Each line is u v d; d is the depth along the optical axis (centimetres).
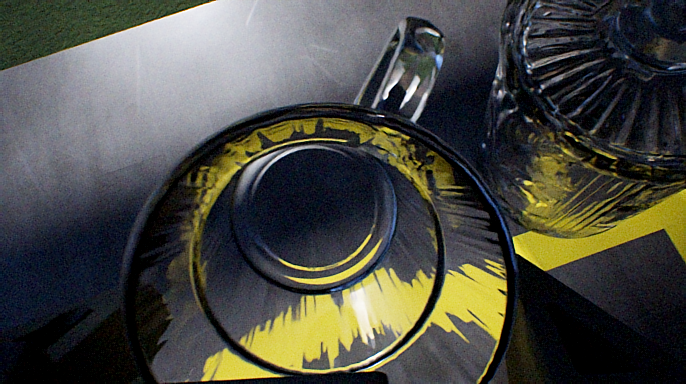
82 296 40.6
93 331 9.6
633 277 37.4
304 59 46.8
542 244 38.8
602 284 37.4
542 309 10.7
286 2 49.4
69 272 41.4
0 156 46.0
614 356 9.9
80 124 46.5
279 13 49.0
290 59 47.0
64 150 45.6
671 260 37.6
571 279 37.7
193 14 49.9
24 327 10.0
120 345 10.7
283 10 49.1
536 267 11.7
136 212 42.8
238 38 48.4
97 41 49.7
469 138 42.5
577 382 9.2
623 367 9.8
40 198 44.1
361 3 48.6
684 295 36.6
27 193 44.4
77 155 45.3
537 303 10.8
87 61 49.0
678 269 37.3
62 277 41.3
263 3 49.6
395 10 47.9
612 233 38.6
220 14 49.6
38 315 40.3
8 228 43.3
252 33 48.4
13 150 46.1
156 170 44.1
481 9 47.1
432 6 47.7
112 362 10.3
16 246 42.7
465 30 46.4
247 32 48.5
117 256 41.5
